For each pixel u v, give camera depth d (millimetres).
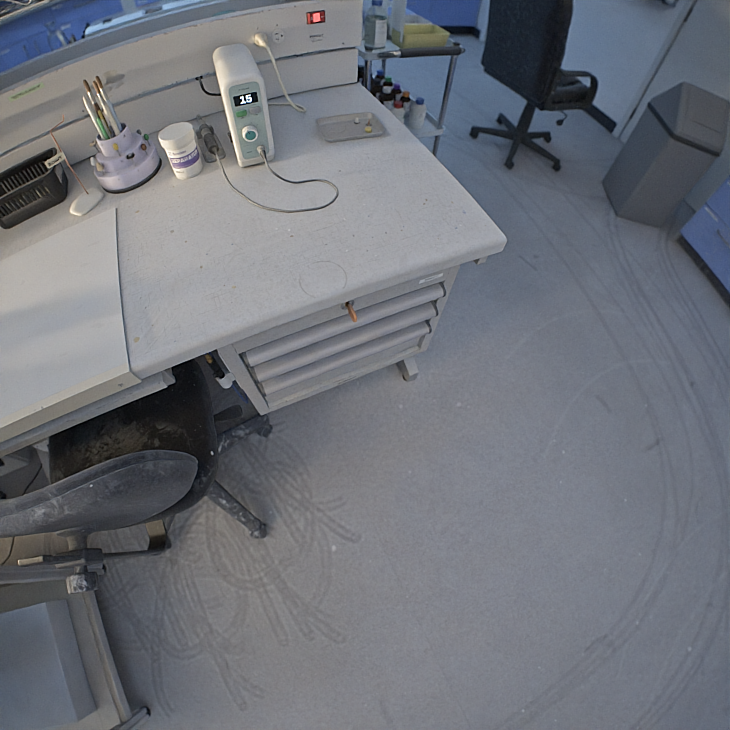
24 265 582
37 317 532
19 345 508
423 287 762
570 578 1127
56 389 479
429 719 930
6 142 578
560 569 1142
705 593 1072
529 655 1017
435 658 1020
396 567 1147
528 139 2047
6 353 501
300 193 667
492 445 1332
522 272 1687
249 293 565
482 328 1542
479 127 2089
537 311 1594
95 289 558
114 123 576
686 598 1070
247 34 649
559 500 1248
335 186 671
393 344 888
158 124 753
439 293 763
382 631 1057
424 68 2651
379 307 737
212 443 794
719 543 1155
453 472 1288
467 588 1119
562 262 1734
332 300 585
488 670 1000
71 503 395
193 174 683
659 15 1587
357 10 684
